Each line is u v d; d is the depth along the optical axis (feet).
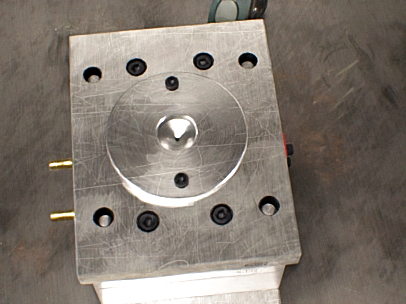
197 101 1.877
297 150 2.465
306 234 2.346
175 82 1.880
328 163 2.445
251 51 1.967
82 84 1.932
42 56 2.625
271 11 2.693
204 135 1.838
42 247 2.337
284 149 1.853
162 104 1.875
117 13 2.696
